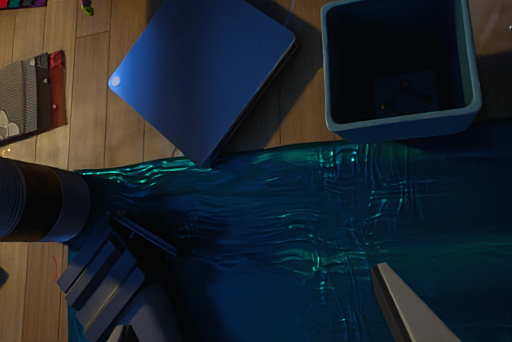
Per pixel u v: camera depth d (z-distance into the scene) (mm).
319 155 371
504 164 320
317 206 365
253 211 385
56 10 512
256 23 394
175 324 368
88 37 487
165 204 418
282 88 394
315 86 383
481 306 312
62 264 452
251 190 389
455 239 325
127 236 394
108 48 474
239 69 392
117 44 471
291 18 402
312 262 360
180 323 393
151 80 424
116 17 477
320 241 360
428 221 333
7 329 464
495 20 339
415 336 94
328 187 365
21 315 461
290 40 380
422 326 96
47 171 415
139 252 385
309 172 372
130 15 471
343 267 350
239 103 386
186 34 419
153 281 375
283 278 366
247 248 382
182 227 408
